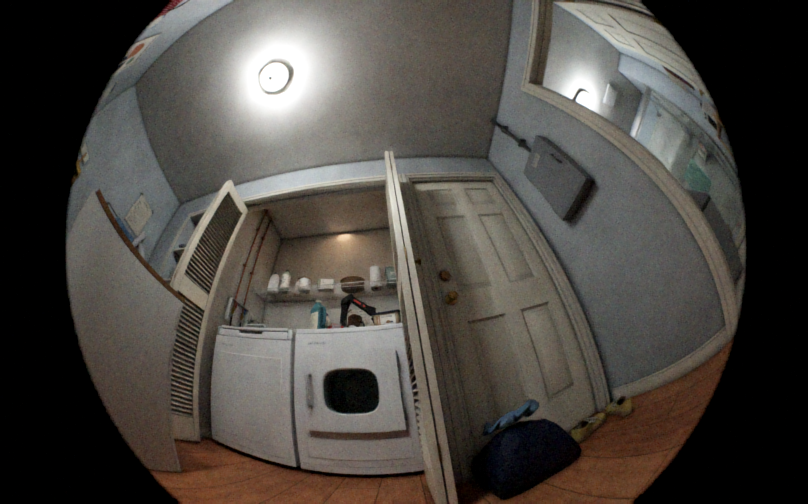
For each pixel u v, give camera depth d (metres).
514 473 0.331
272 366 0.980
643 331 0.512
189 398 0.540
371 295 2.149
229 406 0.744
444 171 1.858
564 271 1.174
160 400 0.207
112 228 0.156
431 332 0.946
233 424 0.672
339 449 0.721
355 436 0.783
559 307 1.045
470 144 1.954
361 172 1.834
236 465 0.390
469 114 1.694
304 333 1.142
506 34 1.027
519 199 1.638
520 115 1.364
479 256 1.301
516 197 1.624
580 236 1.021
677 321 0.302
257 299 1.864
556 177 1.063
